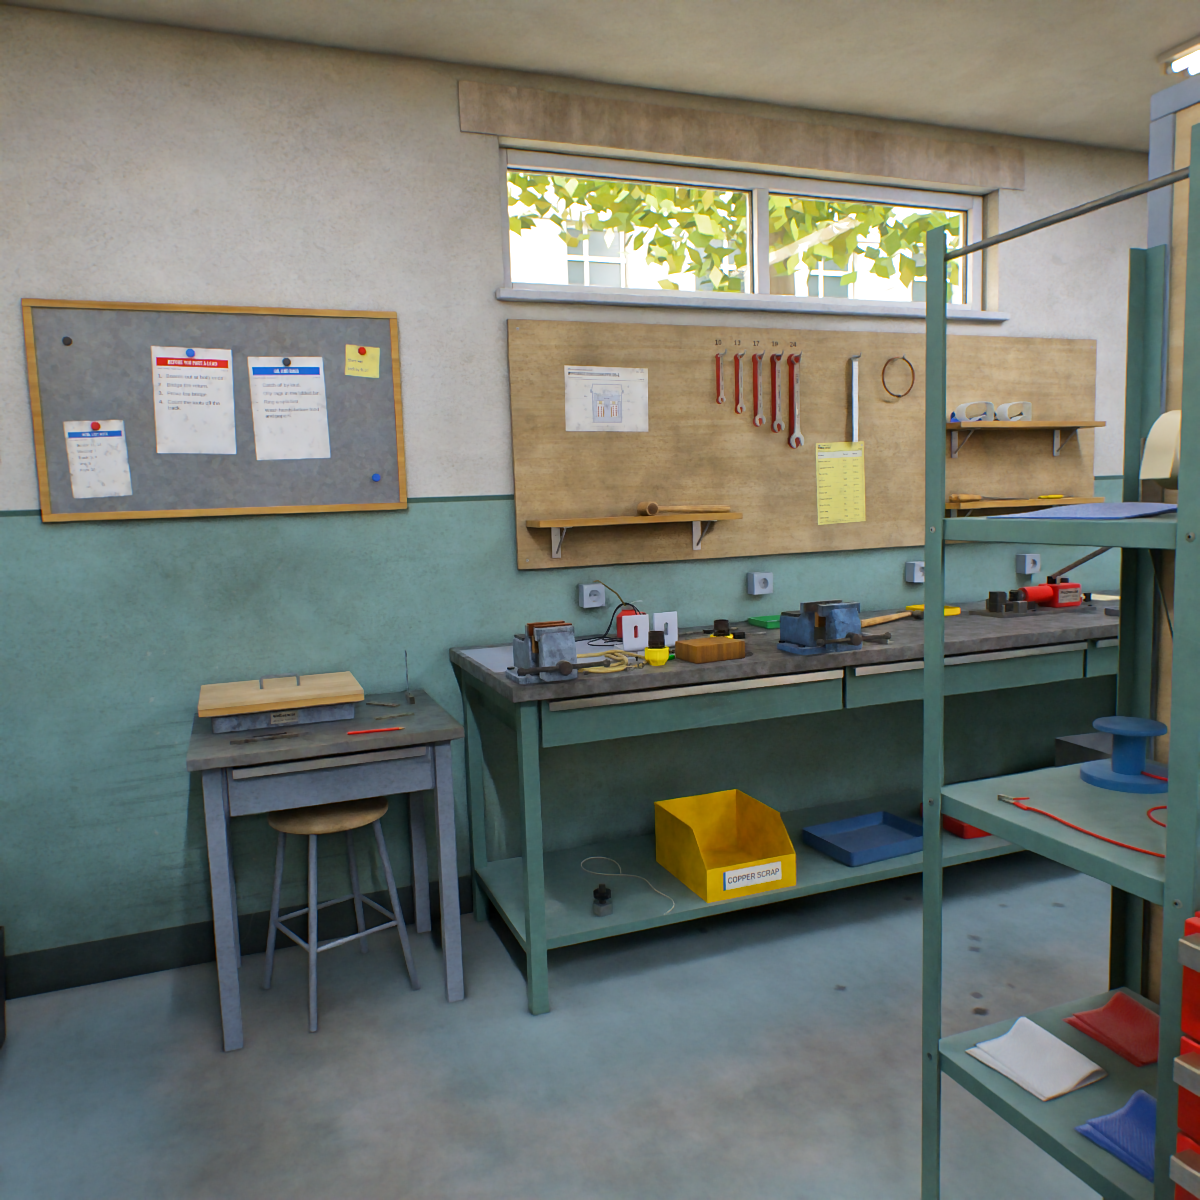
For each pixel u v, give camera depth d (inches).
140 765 110.02
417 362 116.96
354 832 119.58
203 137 106.32
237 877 115.03
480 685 111.93
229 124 107.12
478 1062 92.38
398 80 113.11
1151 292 58.11
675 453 129.46
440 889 102.99
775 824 117.21
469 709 120.20
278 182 109.48
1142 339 58.83
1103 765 57.53
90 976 110.21
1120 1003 59.78
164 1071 92.65
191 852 112.89
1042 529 46.83
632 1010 100.78
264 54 107.73
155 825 111.19
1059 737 146.30
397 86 113.14
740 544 134.34
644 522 122.31
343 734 98.20
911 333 141.30
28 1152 81.52
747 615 136.85
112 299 104.61
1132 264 57.98
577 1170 77.08
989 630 120.90
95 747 108.16
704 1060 91.45
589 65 117.00
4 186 100.10
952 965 107.95
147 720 109.84
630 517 121.56
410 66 113.45
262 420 110.79
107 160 103.22
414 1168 77.95
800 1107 84.01
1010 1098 52.21
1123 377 158.17
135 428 106.18
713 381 130.48
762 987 104.56
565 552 125.15
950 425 140.79
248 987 108.36
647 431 127.68
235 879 114.97
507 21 105.57
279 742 95.76
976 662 117.30
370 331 114.19
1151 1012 58.53
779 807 141.85
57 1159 80.50
